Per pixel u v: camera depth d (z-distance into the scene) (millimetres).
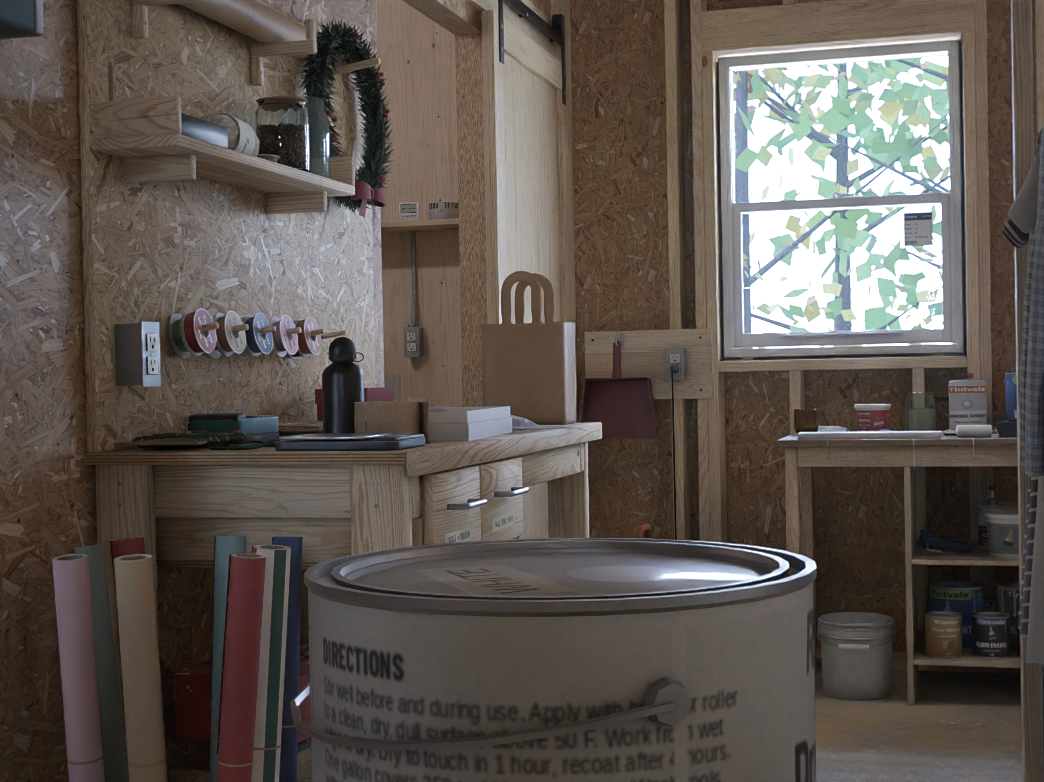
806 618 490
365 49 3763
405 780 456
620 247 5587
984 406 4987
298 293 3301
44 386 2420
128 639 2129
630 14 5561
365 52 3537
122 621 2131
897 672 5166
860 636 4725
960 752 4080
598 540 597
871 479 5360
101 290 2541
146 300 2681
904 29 5165
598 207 5606
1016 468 5228
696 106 5361
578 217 5627
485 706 444
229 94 3000
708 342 5346
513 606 440
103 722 2302
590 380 5402
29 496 2376
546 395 3485
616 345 5362
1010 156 5214
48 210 2438
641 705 443
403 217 5527
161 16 2747
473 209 4723
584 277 5626
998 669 5121
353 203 3466
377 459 2377
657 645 444
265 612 2220
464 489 2624
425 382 5640
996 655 4632
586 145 5614
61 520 2460
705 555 568
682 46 5511
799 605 483
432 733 450
